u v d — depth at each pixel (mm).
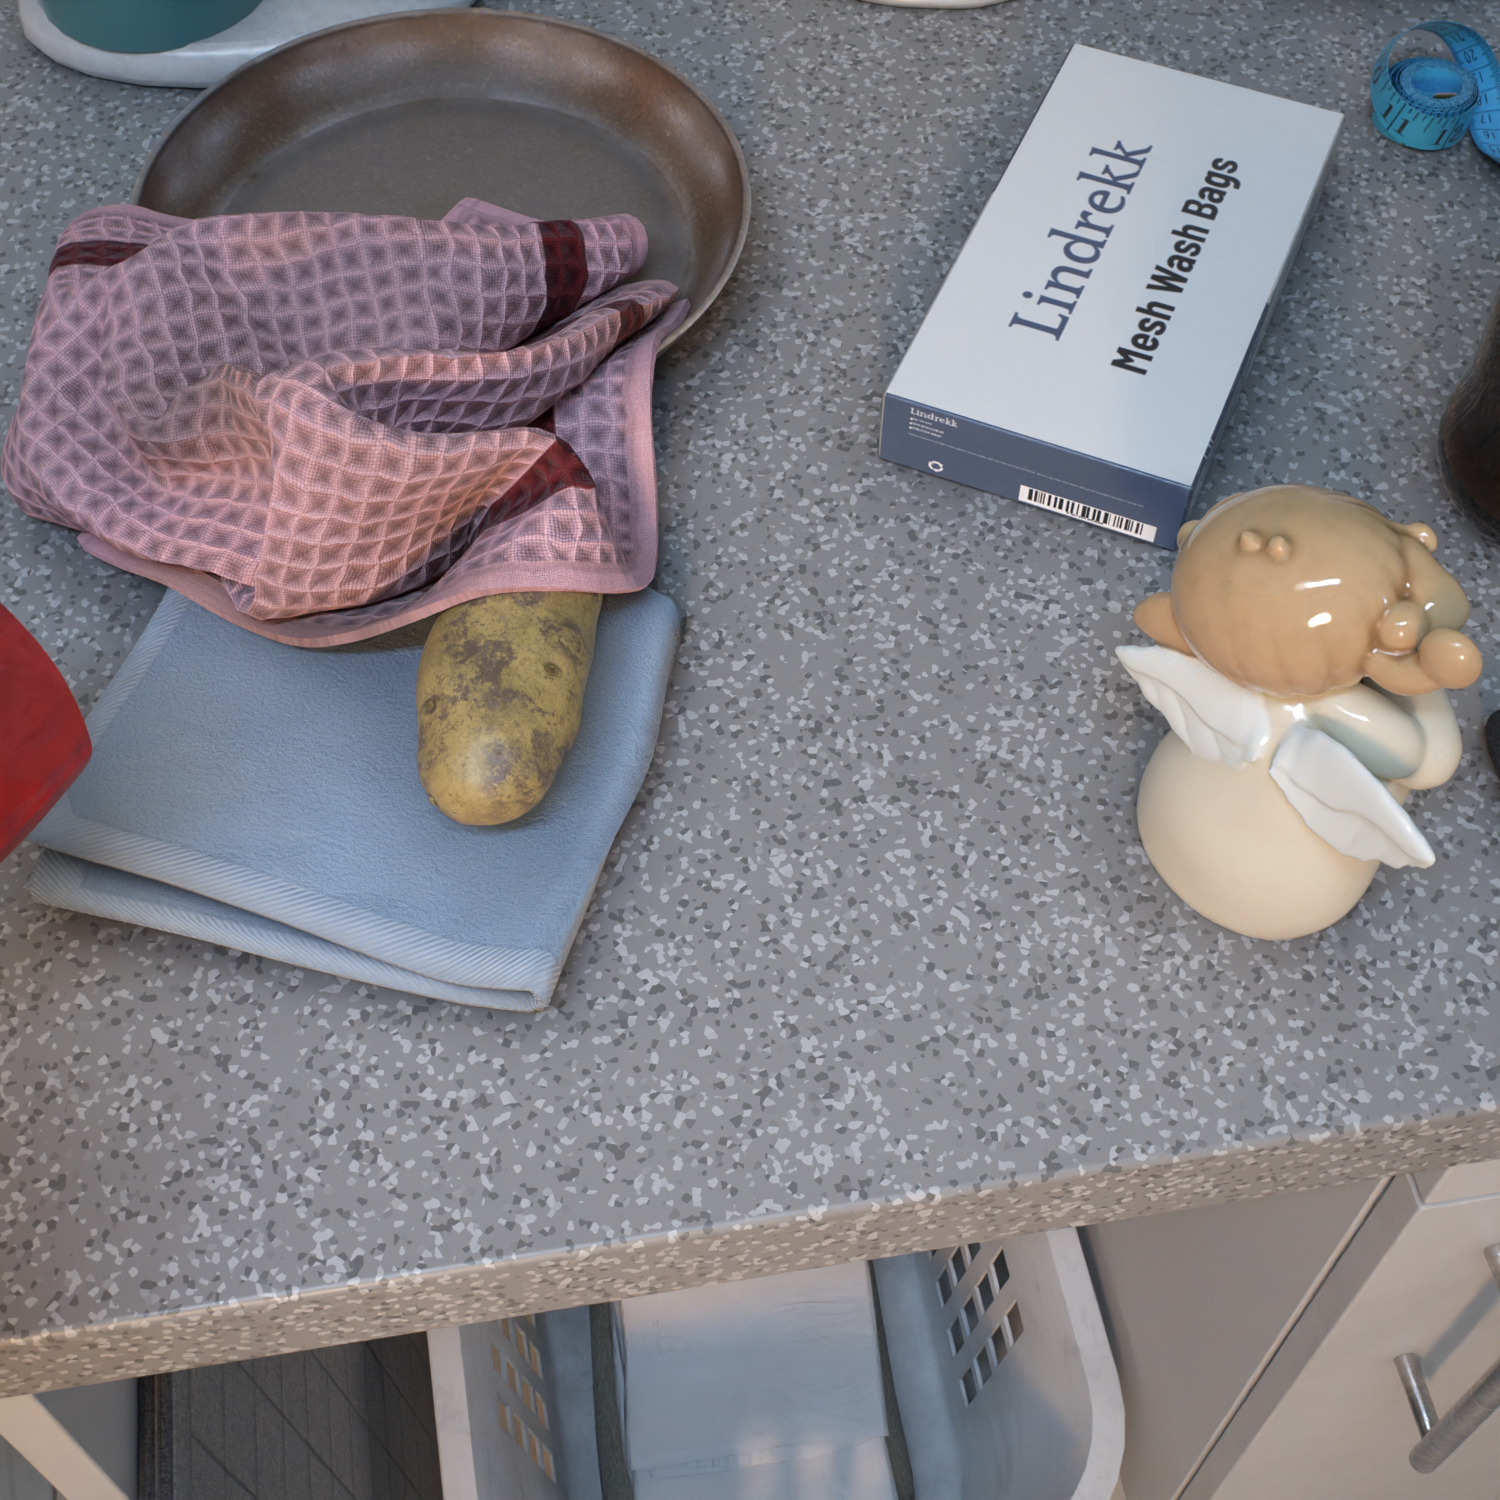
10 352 691
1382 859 501
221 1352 529
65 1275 511
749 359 691
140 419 596
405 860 566
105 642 622
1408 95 747
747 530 649
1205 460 628
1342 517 484
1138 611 536
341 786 575
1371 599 478
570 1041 548
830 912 571
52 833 559
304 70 743
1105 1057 546
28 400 616
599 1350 1385
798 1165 528
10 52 780
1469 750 603
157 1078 541
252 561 592
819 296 708
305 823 568
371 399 576
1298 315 705
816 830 586
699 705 610
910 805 591
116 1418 746
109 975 558
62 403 618
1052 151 706
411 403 589
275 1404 942
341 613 599
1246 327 659
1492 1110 540
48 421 614
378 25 747
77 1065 543
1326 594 477
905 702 611
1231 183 698
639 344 649
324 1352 1067
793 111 764
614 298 671
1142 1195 547
